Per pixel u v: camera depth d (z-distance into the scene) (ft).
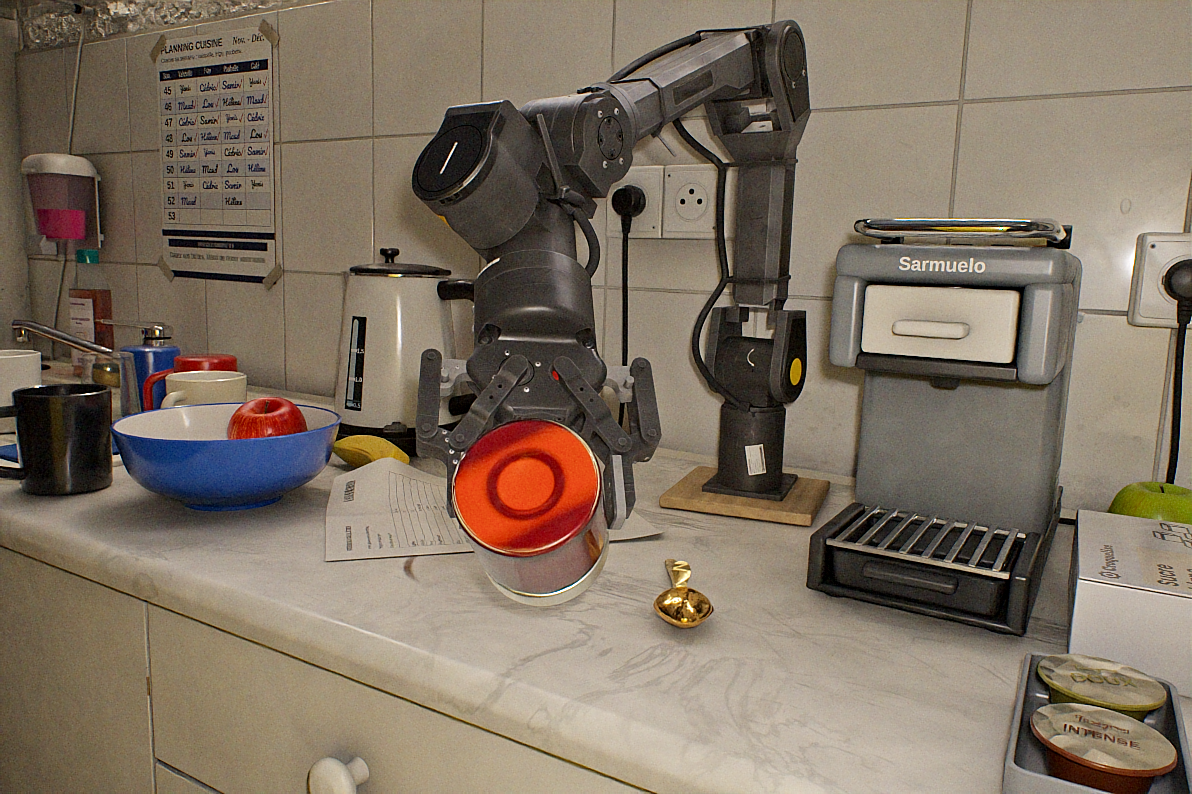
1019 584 1.818
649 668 1.676
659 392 3.535
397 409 3.364
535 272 1.707
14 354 3.694
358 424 3.387
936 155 2.900
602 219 3.583
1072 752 1.199
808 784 1.320
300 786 2.020
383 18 4.065
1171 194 2.580
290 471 2.547
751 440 2.784
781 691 1.602
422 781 1.808
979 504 2.182
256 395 4.550
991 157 2.816
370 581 2.075
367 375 3.364
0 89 5.678
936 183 2.910
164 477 2.429
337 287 4.419
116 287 5.420
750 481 2.803
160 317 5.218
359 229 4.295
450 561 2.229
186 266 5.025
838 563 2.020
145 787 2.369
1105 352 2.712
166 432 2.833
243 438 2.679
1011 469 2.135
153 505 2.628
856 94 3.010
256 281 4.725
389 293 3.342
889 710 1.546
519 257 1.729
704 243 3.363
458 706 1.640
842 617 1.952
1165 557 1.821
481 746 1.711
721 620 1.914
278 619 1.897
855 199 3.051
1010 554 2.135
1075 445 2.783
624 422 3.636
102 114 5.291
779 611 1.975
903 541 2.266
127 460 2.478
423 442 1.579
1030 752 1.400
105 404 2.755
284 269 4.608
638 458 1.675
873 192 3.017
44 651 2.574
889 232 1.863
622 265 3.559
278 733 2.040
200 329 5.032
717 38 2.447
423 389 1.618
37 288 5.898
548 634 1.813
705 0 3.251
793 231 3.178
